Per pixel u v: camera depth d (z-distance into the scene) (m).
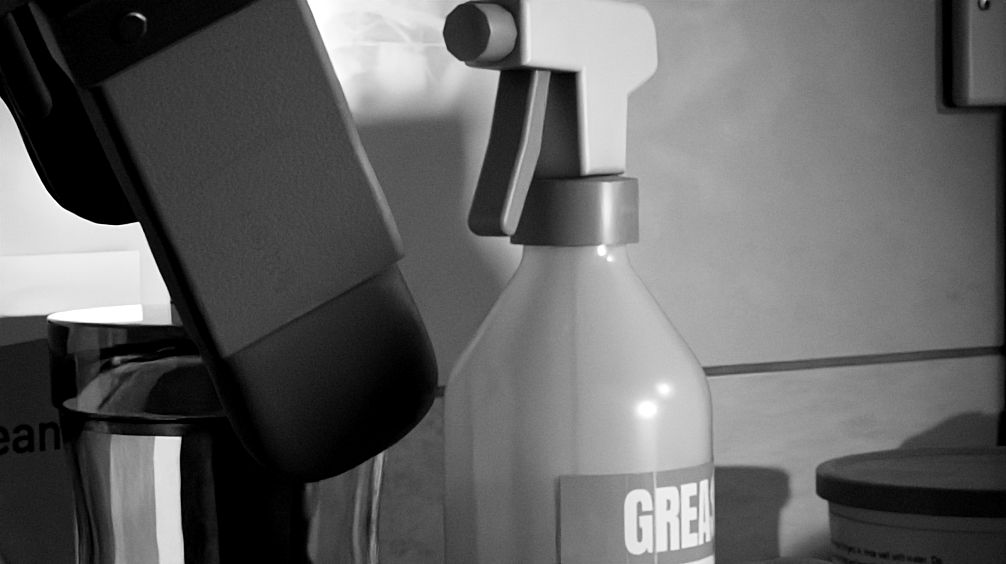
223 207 0.369
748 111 1.132
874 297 1.169
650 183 1.109
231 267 0.373
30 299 0.808
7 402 0.805
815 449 1.156
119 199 0.463
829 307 1.157
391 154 1.048
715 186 1.125
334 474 0.399
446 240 1.062
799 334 1.150
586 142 0.916
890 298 1.174
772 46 1.137
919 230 1.180
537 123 0.900
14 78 0.443
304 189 0.373
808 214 1.150
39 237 0.809
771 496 1.146
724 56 1.125
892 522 0.980
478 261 1.070
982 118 1.196
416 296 1.056
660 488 0.902
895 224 1.174
